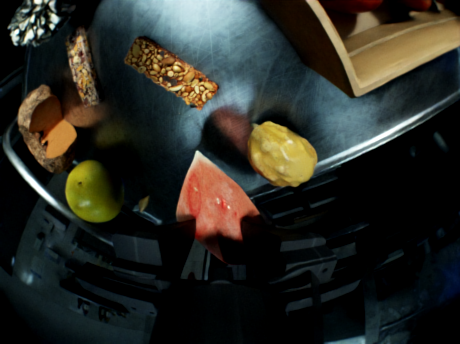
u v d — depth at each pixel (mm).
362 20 77
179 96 162
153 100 164
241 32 114
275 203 1435
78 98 152
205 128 190
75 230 1584
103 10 77
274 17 90
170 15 99
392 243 565
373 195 1316
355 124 167
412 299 466
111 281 59
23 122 85
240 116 177
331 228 1455
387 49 55
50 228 1208
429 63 76
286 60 129
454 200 574
